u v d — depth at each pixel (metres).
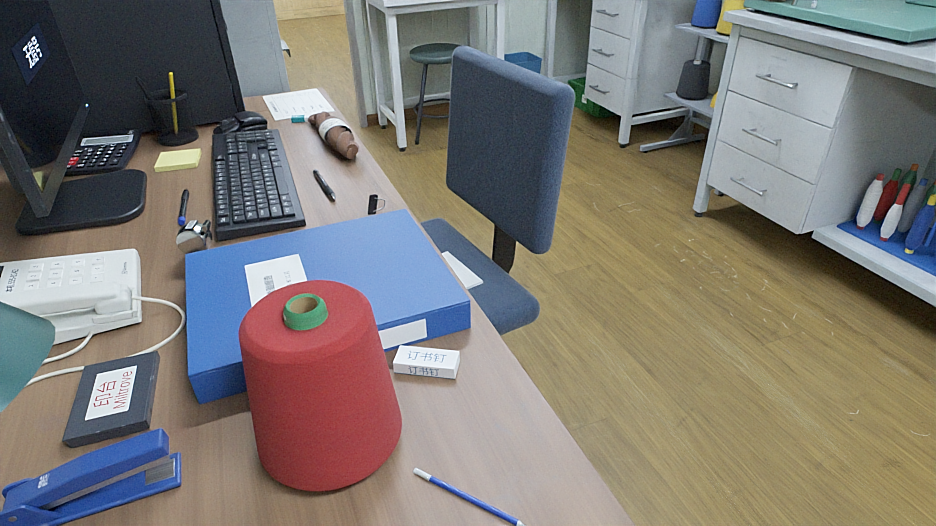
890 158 2.008
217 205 0.956
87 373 0.652
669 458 1.461
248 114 1.295
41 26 0.972
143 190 1.043
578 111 3.592
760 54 1.993
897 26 1.610
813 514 1.326
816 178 1.912
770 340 1.817
